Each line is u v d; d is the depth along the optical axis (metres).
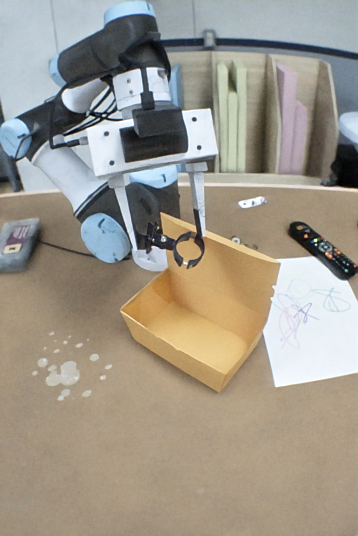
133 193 0.587
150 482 0.411
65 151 0.544
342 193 0.929
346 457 0.405
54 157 0.535
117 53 0.330
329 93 1.785
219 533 0.346
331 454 0.414
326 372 0.521
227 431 0.465
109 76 0.440
